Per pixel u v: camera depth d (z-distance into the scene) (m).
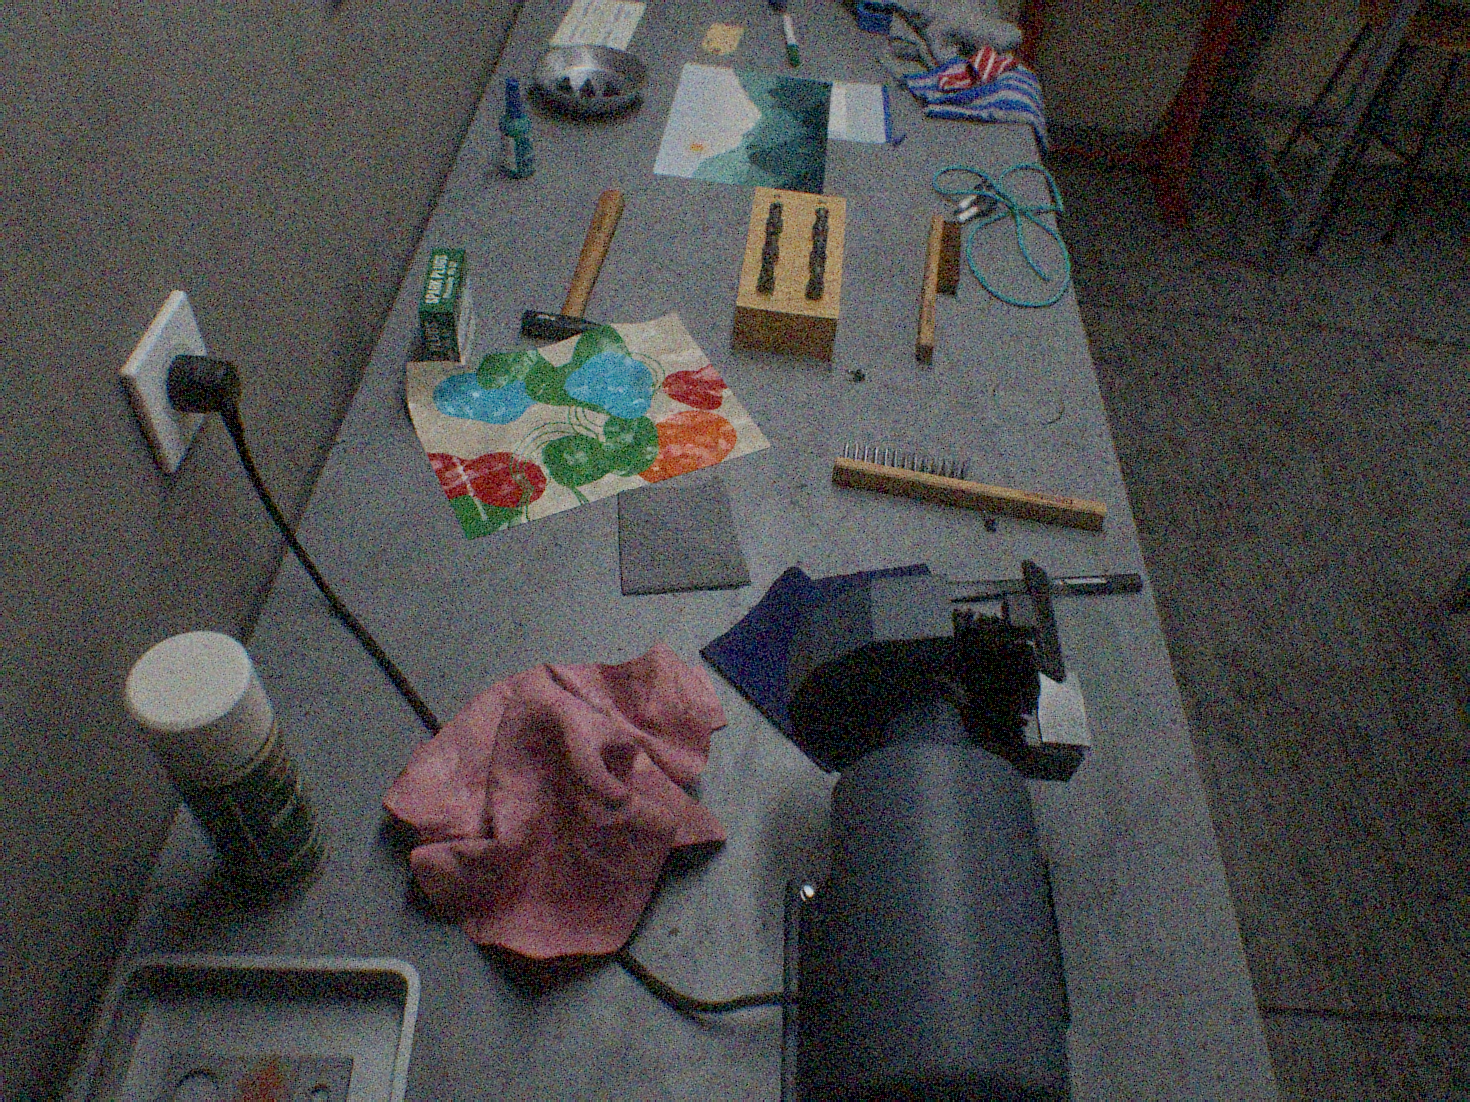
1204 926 0.748
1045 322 1.195
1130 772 0.825
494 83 1.434
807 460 1.018
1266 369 2.679
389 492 0.943
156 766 0.724
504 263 1.176
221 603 0.804
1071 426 1.084
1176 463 2.419
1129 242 3.005
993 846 0.558
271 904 0.700
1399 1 2.429
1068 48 3.248
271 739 0.607
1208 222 3.116
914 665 0.631
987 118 1.476
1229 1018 0.707
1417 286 3.005
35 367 0.556
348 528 0.913
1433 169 3.473
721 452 1.013
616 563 0.914
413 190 1.184
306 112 0.875
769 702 0.828
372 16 1.004
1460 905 1.765
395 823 0.745
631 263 1.198
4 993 0.574
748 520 0.960
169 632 0.728
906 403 1.085
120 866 0.686
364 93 1.004
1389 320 2.877
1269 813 1.850
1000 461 1.041
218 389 0.680
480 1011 0.669
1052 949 0.552
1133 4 3.142
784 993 0.657
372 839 0.736
